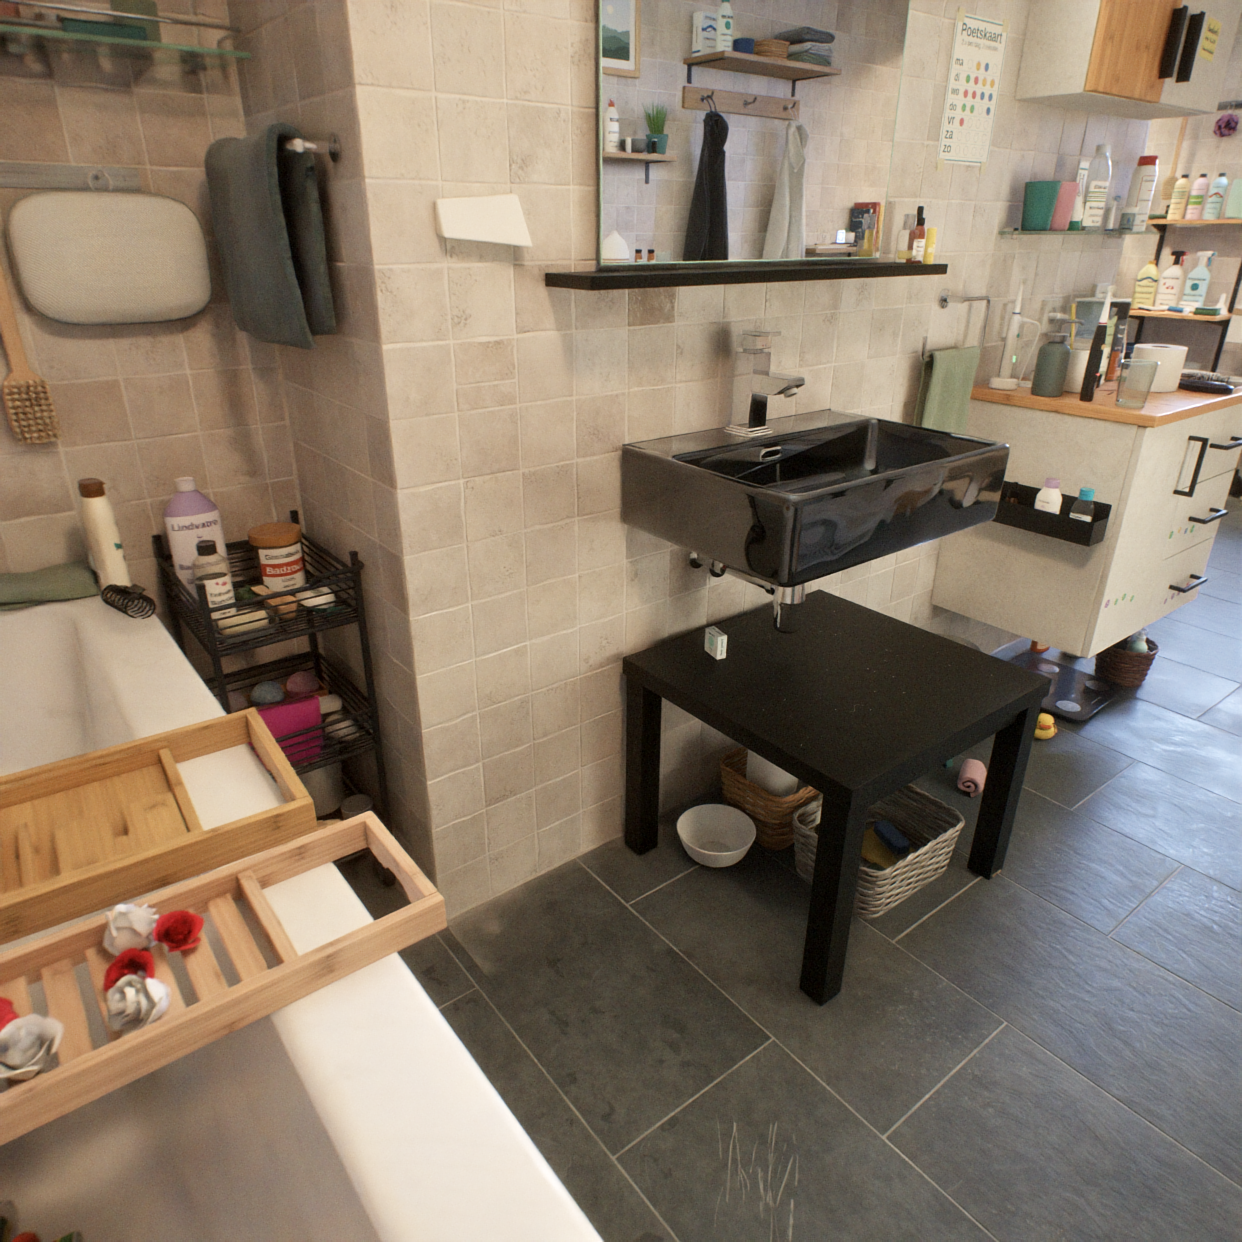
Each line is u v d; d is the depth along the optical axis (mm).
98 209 1305
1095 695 2420
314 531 1672
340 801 1806
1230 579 3292
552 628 1584
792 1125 1282
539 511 1480
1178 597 2322
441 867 1610
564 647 1617
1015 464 2093
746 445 1568
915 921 1660
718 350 1608
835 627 1804
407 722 1525
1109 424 1902
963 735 1449
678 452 1491
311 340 1282
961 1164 1229
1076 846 1864
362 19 1072
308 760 1567
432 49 1134
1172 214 4291
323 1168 616
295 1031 655
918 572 2293
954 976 1538
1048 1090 1335
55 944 692
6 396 1322
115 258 1334
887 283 1836
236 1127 824
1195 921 1662
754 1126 1280
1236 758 2176
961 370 1999
